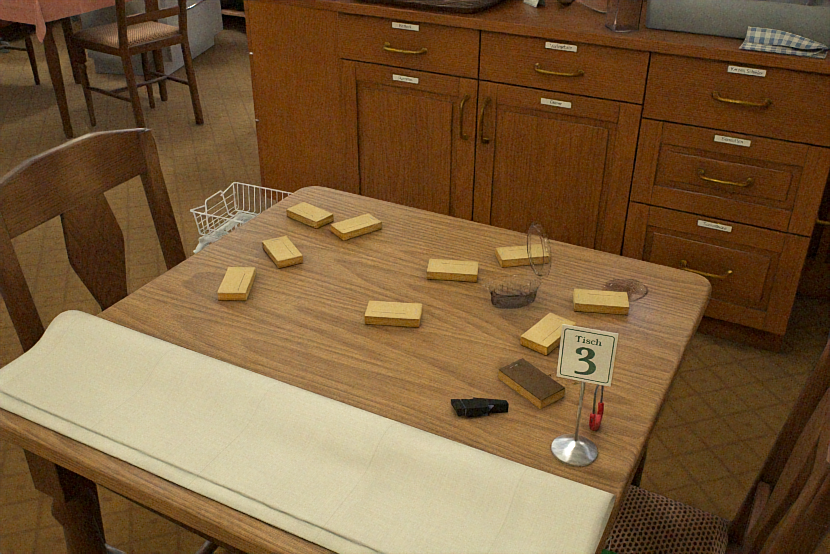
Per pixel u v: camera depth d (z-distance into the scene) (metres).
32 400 1.052
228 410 1.023
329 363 1.131
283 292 1.294
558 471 0.951
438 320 1.225
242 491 0.915
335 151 2.898
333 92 2.790
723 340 2.508
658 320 1.227
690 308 1.256
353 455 0.952
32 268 2.880
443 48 2.457
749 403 2.246
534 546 0.846
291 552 0.849
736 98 2.125
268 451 0.969
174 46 4.772
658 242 2.408
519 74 2.379
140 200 3.370
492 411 1.038
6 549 1.803
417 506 0.894
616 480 0.938
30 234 3.104
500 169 2.550
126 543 1.818
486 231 1.478
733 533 1.244
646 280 1.329
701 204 2.293
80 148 1.365
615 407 1.051
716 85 2.135
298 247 1.423
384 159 2.742
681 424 2.170
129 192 3.438
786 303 2.303
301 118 2.905
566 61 2.296
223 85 4.723
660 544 1.210
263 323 1.217
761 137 2.141
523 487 0.886
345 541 0.856
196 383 1.055
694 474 2.009
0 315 2.618
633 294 1.291
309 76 2.808
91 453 0.975
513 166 2.524
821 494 0.752
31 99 4.494
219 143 3.929
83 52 3.936
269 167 3.079
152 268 2.882
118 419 1.019
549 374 1.109
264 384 1.040
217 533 0.891
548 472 0.949
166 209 1.544
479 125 2.463
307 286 1.310
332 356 1.145
